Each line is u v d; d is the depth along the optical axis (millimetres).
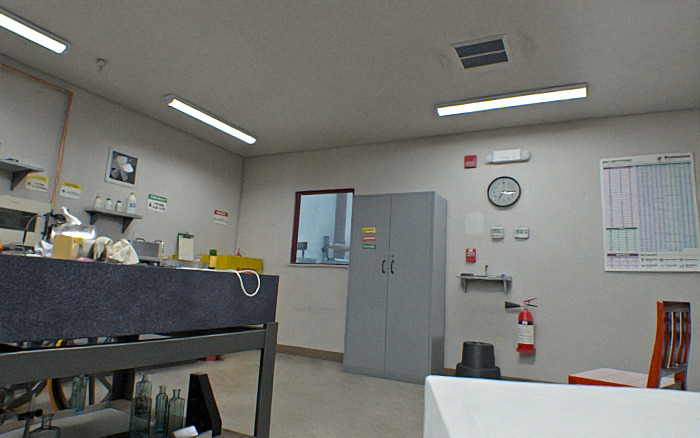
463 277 4130
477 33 2835
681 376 2209
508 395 396
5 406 1357
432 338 3976
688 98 3505
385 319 4181
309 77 3569
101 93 4113
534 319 4001
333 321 4946
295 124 4640
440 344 4202
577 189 4014
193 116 4594
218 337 1527
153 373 3747
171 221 4901
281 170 5660
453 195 4541
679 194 3630
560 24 2674
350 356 4286
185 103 4178
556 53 3005
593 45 2869
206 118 4444
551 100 3567
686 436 296
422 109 4072
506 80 3438
